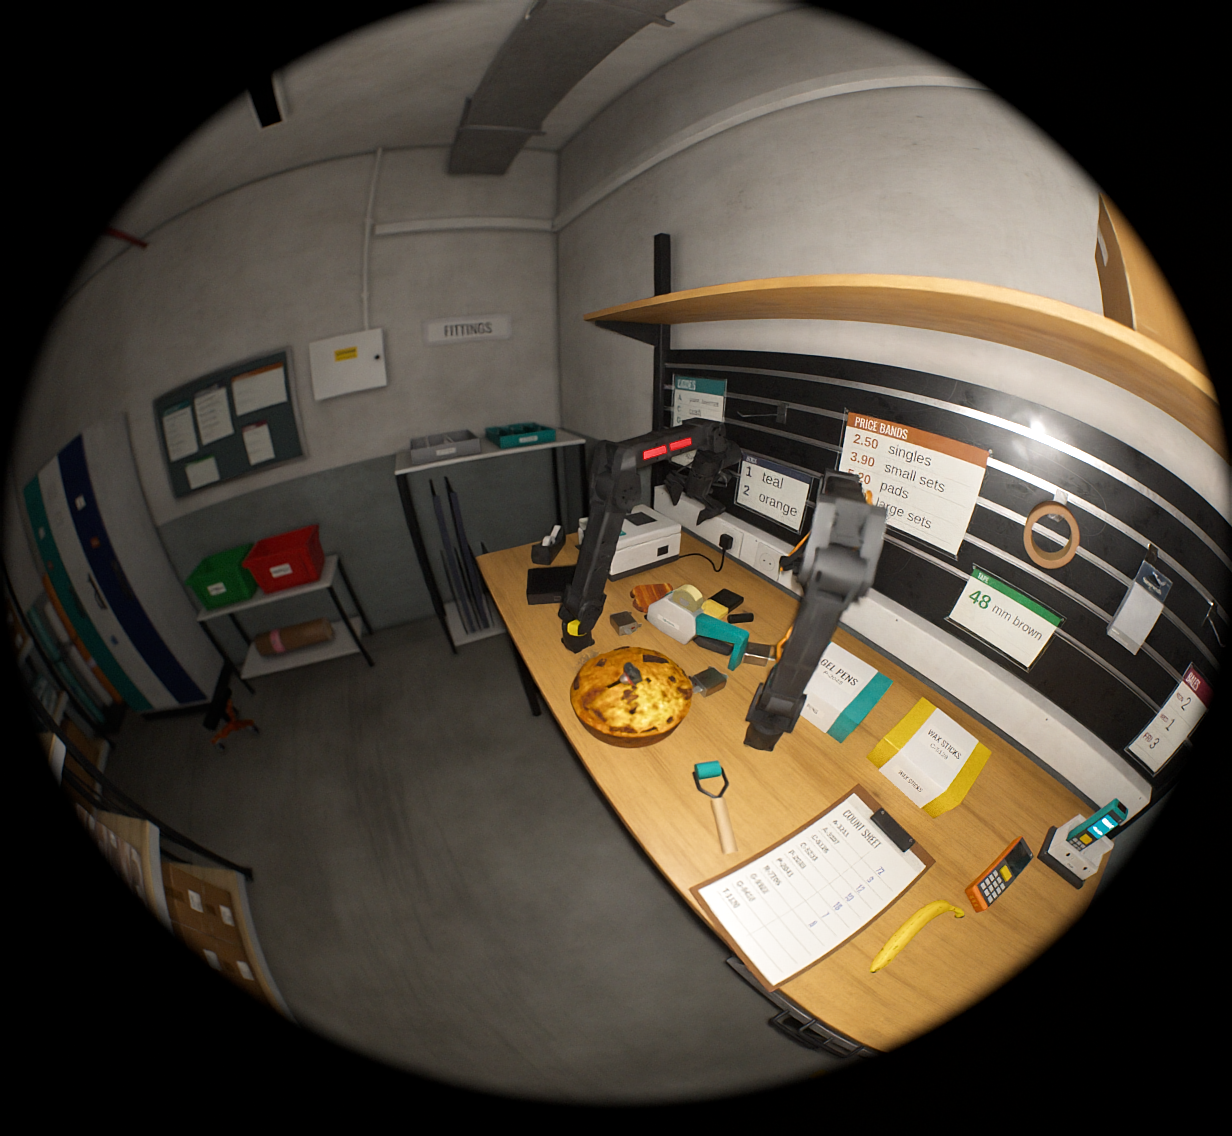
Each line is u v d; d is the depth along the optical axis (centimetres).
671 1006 35.7
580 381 170.7
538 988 42.3
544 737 144.2
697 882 33.2
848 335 59.6
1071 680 27.3
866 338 56.4
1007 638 41.1
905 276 26.0
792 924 23.9
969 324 30.3
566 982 46.0
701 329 95.1
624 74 46.5
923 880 23.2
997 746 40.1
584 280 139.7
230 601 119.4
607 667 59.6
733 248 73.0
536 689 146.8
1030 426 31.7
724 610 87.0
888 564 63.8
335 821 88.4
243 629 149.4
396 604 201.5
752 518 95.8
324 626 161.6
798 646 44.3
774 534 90.4
